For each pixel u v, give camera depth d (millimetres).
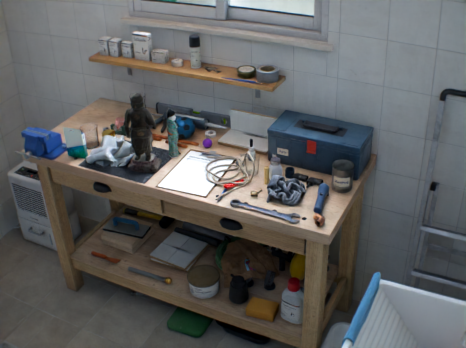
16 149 3588
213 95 2867
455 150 2446
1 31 3248
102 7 2897
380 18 2313
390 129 2538
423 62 2323
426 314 1922
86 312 3077
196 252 3036
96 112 3048
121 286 3245
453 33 2208
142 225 3175
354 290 3081
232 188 2430
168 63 2799
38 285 3253
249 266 2845
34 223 3447
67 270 3139
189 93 2924
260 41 2608
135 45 2824
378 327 1864
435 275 2572
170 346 2877
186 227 3232
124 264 3022
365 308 1836
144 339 2917
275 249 2943
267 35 2560
